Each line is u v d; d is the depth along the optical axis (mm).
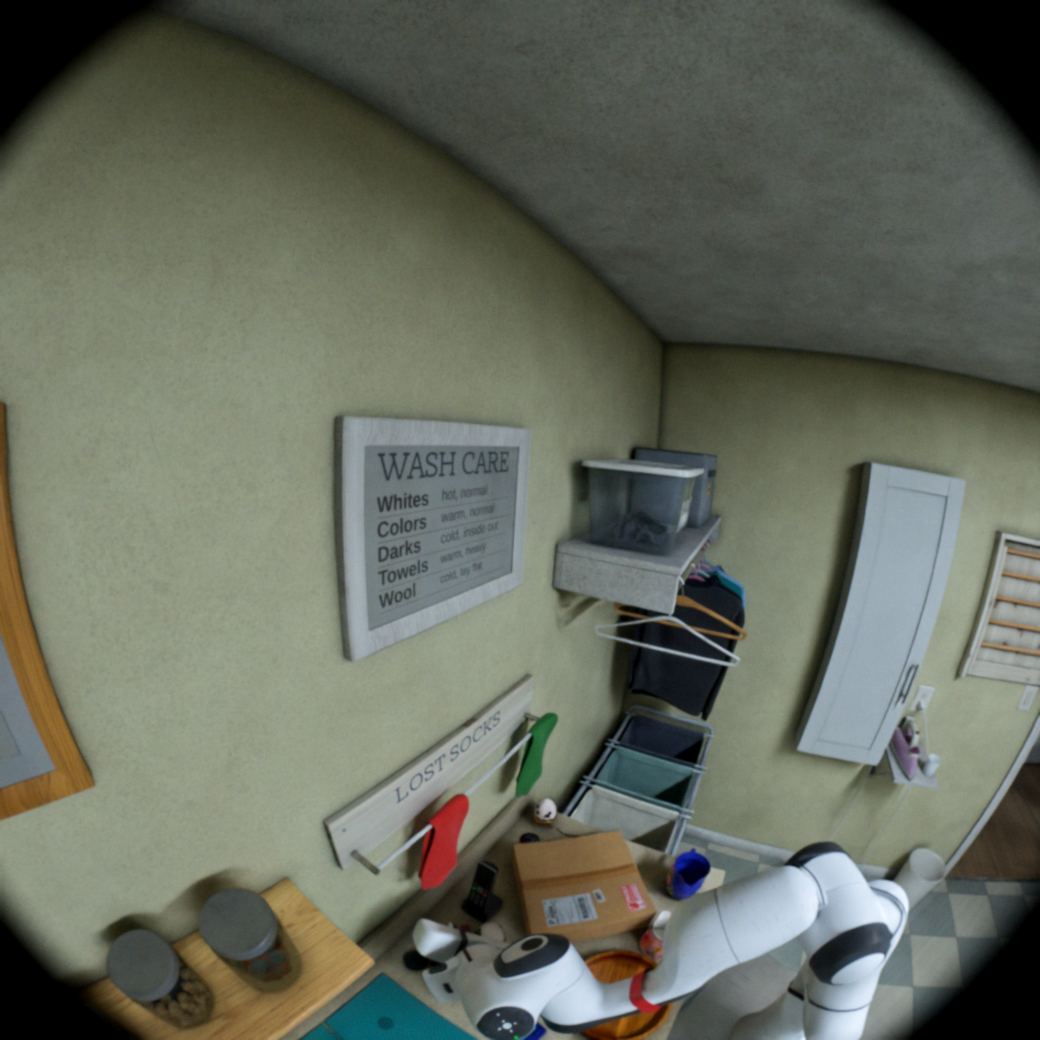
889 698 1170
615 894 745
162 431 296
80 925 171
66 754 207
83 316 206
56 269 172
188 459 323
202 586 351
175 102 188
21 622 184
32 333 172
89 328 214
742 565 1588
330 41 238
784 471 1447
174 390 297
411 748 663
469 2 208
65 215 159
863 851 1289
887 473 1122
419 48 271
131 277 232
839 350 1201
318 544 470
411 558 593
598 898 737
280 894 404
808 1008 280
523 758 923
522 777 905
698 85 296
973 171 217
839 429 1300
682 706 1416
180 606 331
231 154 261
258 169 292
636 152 461
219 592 368
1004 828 1076
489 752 867
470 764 806
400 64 294
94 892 202
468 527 695
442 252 545
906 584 1122
